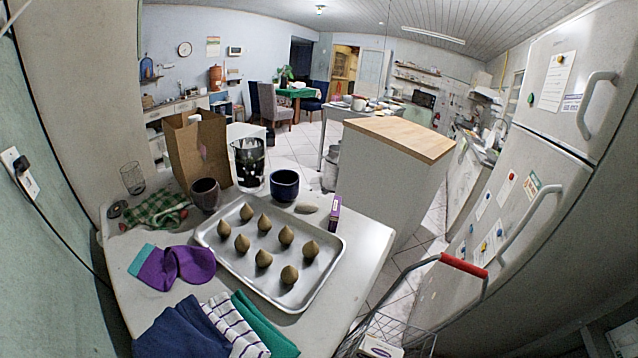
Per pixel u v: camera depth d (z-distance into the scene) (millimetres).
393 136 1097
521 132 478
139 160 544
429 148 1027
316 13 2801
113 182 455
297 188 516
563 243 230
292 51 7751
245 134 1323
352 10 2407
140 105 468
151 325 188
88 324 124
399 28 2865
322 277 348
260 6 2333
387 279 1295
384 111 2124
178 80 2245
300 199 554
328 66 4971
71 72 188
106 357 111
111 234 303
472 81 2982
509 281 369
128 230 335
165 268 291
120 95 378
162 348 153
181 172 438
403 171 1040
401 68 3999
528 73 417
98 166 381
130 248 297
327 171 2052
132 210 365
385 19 2541
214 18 2141
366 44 4125
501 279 384
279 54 3840
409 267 439
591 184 154
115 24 236
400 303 1120
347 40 4309
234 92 3365
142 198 445
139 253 295
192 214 440
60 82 168
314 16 3017
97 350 104
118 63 318
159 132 2193
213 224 422
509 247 399
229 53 2754
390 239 459
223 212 450
